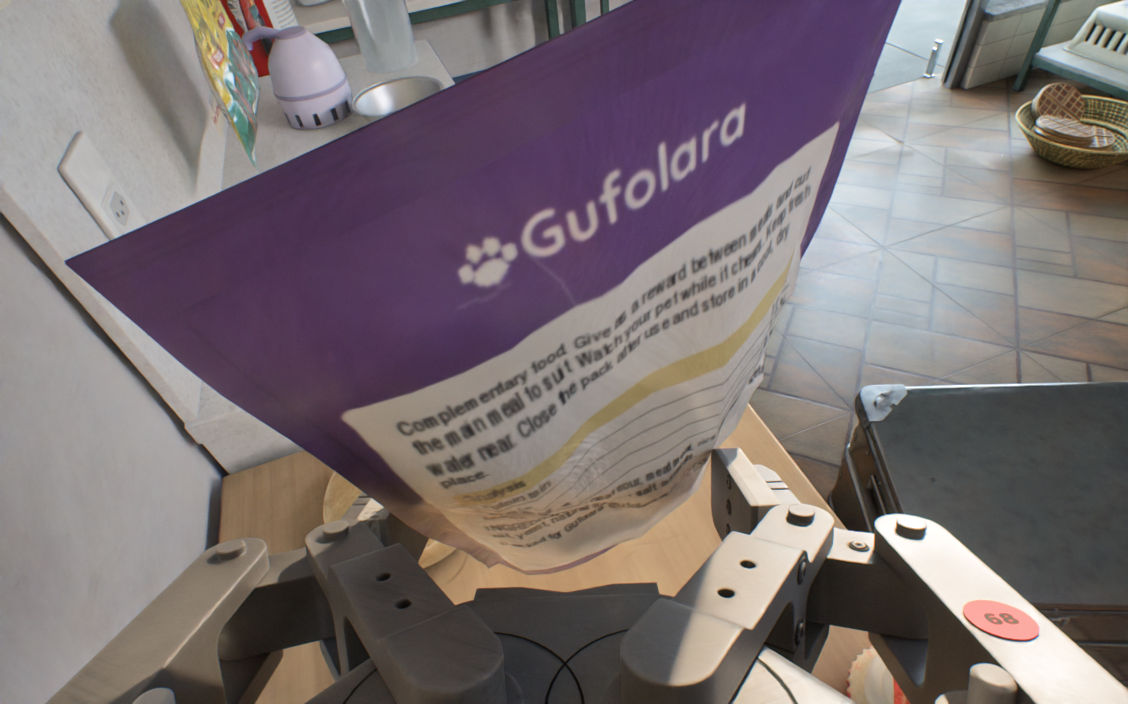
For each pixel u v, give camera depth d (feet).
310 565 0.391
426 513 0.472
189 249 0.217
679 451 0.500
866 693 1.193
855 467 3.932
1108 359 5.127
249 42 3.110
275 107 3.538
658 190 0.310
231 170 3.021
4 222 1.377
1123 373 5.012
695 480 0.555
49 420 1.310
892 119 8.343
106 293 0.218
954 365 5.257
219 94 2.106
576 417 0.389
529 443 0.368
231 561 0.376
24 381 1.274
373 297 0.266
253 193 0.210
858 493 3.848
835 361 5.432
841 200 7.142
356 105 3.082
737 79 0.302
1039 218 6.522
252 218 0.218
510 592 0.341
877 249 6.451
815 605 0.387
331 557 0.375
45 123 1.542
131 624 0.319
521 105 0.240
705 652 0.242
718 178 0.338
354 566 0.333
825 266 6.349
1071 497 3.123
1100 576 2.841
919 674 0.344
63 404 1.373
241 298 0.243
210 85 2.116
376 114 3.230
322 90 3.139
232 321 0.250
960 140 7.782
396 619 0.285
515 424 0.356
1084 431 3.380
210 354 0.258
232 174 2.988
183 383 1.830
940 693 0.311
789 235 0.428
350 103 3.312
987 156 7.460
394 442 0.335
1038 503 3.119
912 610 0.366
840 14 0.320
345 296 0.262
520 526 0.486
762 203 0.375
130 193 1.898
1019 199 6.792
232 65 2.332
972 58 8.481
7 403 1.207
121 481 1.493
